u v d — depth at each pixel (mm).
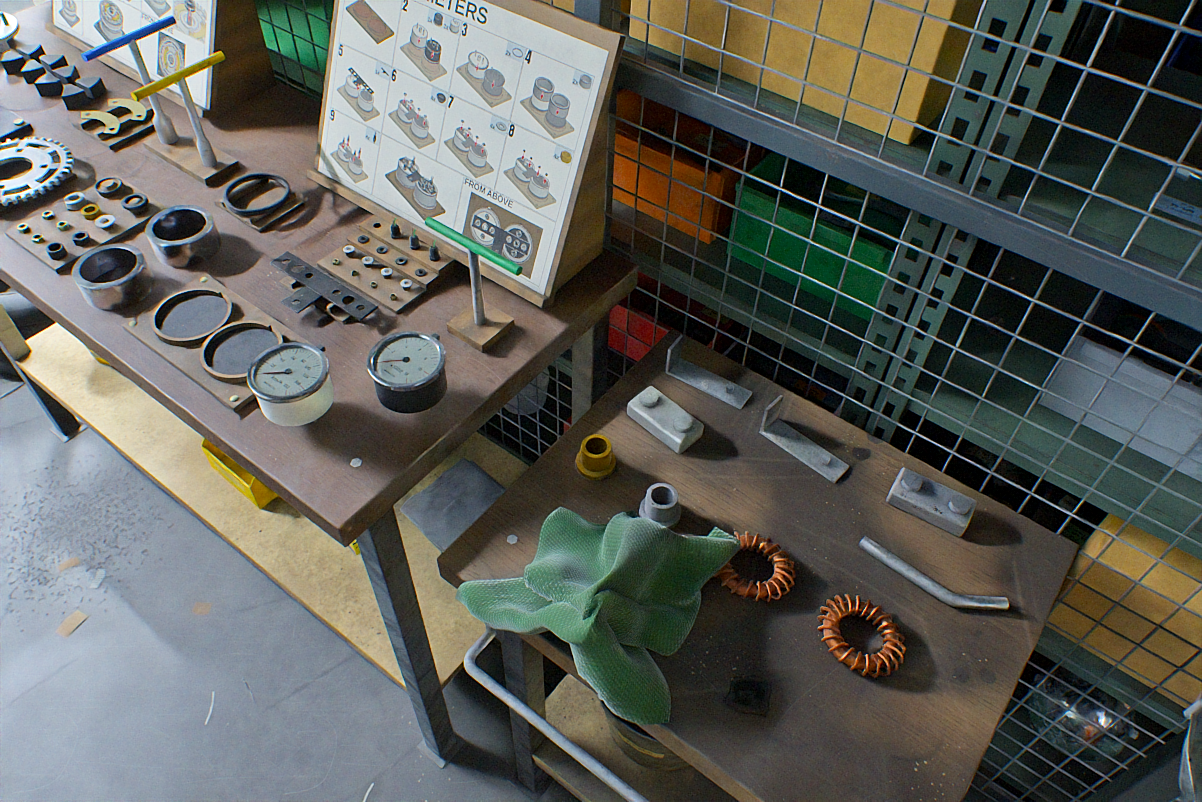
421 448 994
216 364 1052
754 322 1234
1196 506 1019
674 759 1334
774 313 1210
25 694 1669
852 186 1396
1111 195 901
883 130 955
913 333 1021
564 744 908
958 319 1212
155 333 1082
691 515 1017
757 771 832
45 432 2074
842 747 849
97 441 2061
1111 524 1168
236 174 1317
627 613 861
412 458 984
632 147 1268
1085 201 811
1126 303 1237
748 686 885
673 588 925
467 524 1630
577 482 1043
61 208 1242
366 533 1046
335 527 927
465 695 1691
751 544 978
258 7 1782
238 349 1069
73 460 2024
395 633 1252
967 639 925
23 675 1693
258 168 1328
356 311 1108
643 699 857
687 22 958
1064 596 1123
